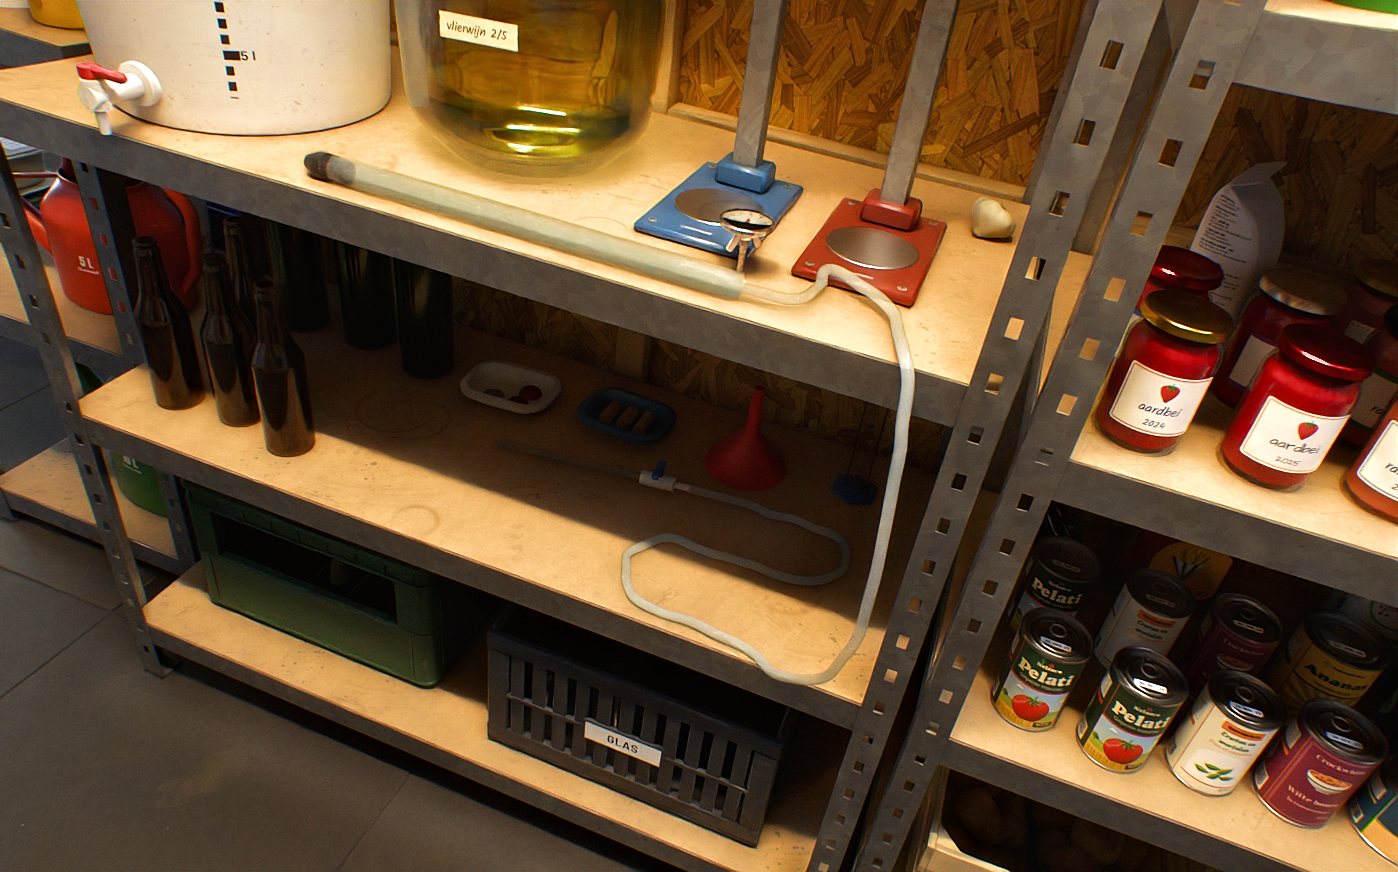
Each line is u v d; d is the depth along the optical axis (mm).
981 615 881
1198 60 597
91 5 925
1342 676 989
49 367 1178
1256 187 899
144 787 1353
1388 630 1100
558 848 1360
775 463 1286
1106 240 672
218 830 1316
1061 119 641
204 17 903
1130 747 949
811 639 1064
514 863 1334
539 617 1375
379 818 1361
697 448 1324
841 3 1115
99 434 1219
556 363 1452
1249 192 884
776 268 896
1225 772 940
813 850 1153
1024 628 967
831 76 1161
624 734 1231
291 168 932
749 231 826
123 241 1265
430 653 1360
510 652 1224
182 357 1340
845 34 1131
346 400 1309
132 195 1380
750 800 1212
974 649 905
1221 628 1016
